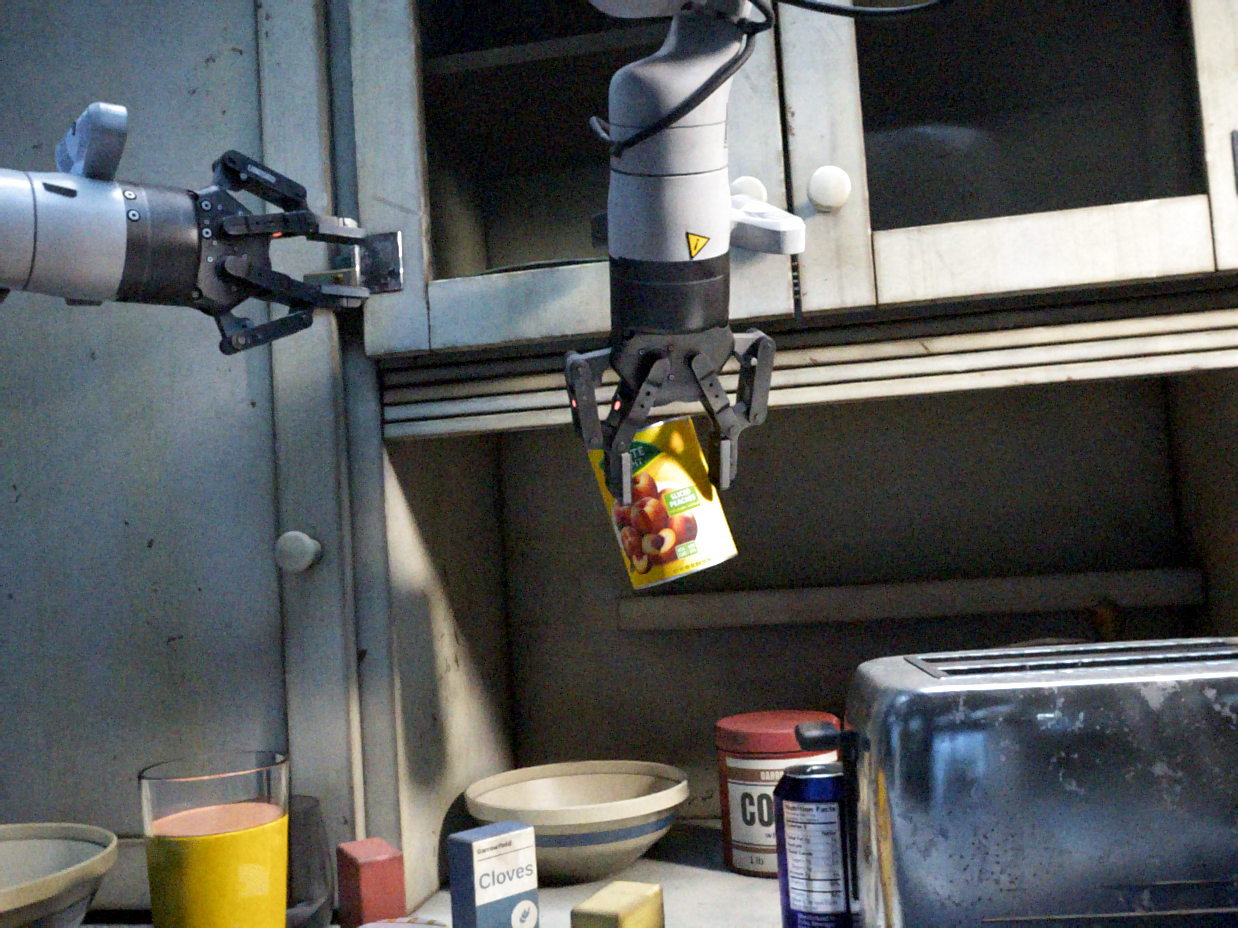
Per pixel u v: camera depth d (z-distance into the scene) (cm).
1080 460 107.1
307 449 88.9
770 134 83.1
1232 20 77.3
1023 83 103.6
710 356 75.1
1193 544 101.1
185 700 90.5
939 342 82.0
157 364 92.6
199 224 73.2
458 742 100.9
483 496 112.7
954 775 54.8
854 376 82.9
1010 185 109.7
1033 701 54.8
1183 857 53.4
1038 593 100.6
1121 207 78.1
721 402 75.9
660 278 69.6
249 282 77.2
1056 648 67.1
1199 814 53.5
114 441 93.0
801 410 112.5
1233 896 53.1
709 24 67.1
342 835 86.6
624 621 107.7
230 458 90.9
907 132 111.9
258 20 91.7
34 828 87.7
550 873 93.6
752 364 76.1
